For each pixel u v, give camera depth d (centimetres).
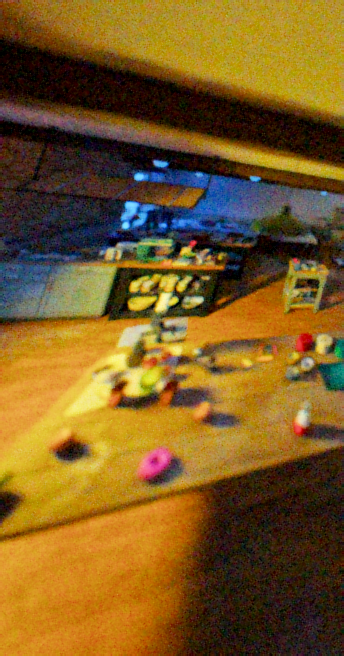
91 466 88.2
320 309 350.7
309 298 361.8
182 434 103.7
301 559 107.5
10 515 73.4
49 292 237.4
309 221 859.9
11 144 251.8
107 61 68.5
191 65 63.7
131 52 61.3
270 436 108.1
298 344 172.2
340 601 97.7
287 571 103.5
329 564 107.2
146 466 88.6
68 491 80.6
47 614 86.0
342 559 109.2
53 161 304.9
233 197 767.5
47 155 294.0
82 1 44.7
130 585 94.4
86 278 247.8
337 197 897.0
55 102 68.2
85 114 74.2
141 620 87.4
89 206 388.7
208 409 111.6
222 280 405.2
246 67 60.6
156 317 148.4
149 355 145.9
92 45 60.5
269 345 169.8
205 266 284.7
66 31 55.7
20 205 278.7
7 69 64.5
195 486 87.2
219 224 665.8
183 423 108.4
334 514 124.5
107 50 62.0
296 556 108.2
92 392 116.9
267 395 129.5
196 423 109.2
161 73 71.4
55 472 85.1
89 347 214.5
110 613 87.9
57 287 239.8
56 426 99.8
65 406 108.5
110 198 219.0
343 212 905.6
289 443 106.3
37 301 234.3
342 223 882.8
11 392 164.0
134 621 87.0
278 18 41.8
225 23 45.1
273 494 129.1
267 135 89.3
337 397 134.7
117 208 465.4
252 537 112.1
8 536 69.8
